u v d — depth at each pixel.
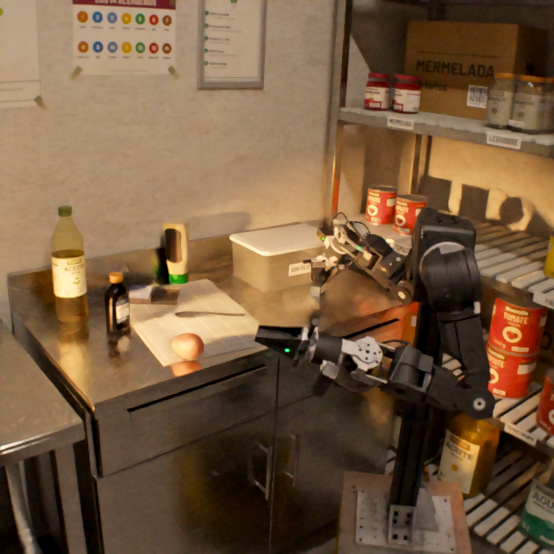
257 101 1.880
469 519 1.875
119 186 1.675
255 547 1.692
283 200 2.069
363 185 2.298
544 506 1.710
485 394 1.041
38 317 1.532
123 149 1.649
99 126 1.585
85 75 1.518
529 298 1.557
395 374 1.067
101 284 1.704
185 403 1.321
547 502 1.700
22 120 1.453
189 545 1.516
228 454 1.505
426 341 1.259
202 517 1.515
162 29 1.609
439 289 1.035
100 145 1.604
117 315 1.468
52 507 1.658
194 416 1.395
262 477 1.615
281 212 2.080
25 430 1.076
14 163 1.473
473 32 1.824
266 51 1.843
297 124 2.008
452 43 1.891
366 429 1.859
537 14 1.896
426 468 1.418
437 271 1.038
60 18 1.432
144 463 1.342
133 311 1.590
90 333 1.462
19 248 1.546
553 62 1.891
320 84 2.018
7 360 1.314
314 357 1.071
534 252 1.882
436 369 1.055
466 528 1.441
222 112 1.813
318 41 1.957
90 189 1.624
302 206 2.133
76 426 1.107
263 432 1.562
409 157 2.420
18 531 1.701
